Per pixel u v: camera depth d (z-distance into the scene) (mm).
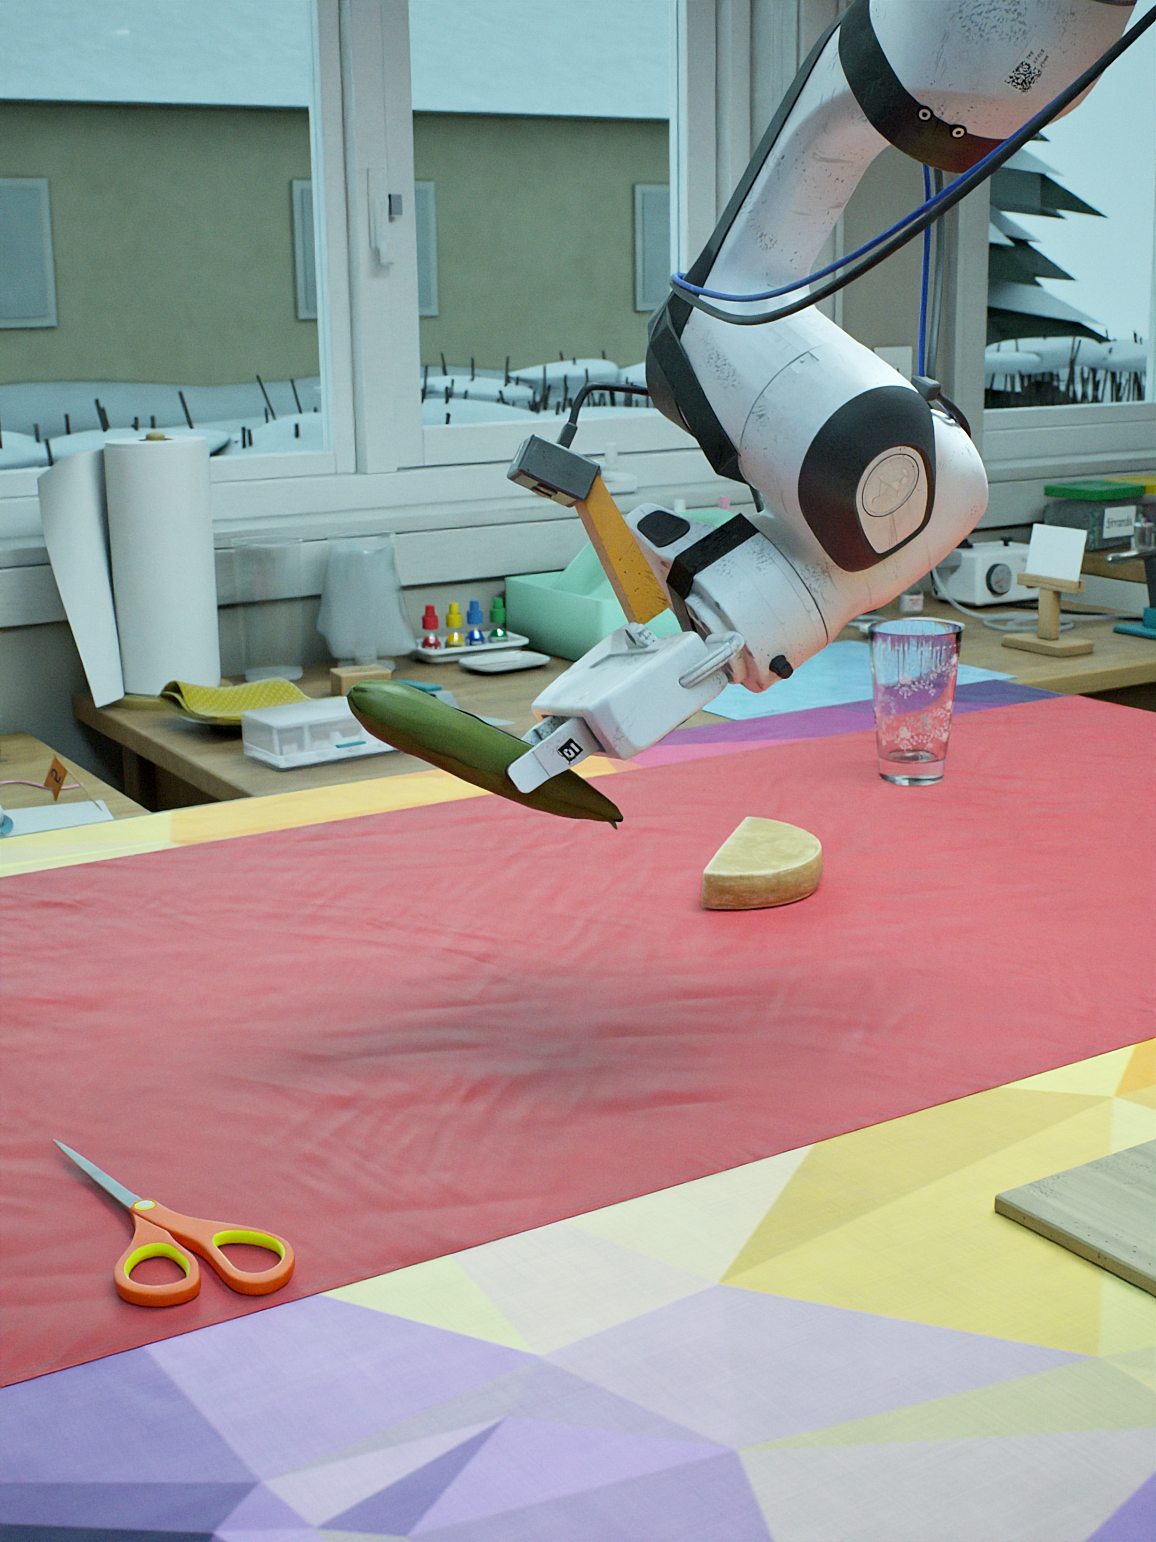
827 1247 873
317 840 1529
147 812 1895
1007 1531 670
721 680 1024
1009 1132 987
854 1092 1038
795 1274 849
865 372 1015
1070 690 2287
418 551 2466
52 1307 829
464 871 1442
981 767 1723
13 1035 1135
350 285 2504
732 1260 863
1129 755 1757
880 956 1246
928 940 1275
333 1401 757
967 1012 1148
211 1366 783
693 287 1050
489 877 1426
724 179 2748
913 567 1104
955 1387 759
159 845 1525
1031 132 830
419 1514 686
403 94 2491
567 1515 684
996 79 895
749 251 1050
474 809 1612
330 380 2524
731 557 1084
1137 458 3104
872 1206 911
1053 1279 840
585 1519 681
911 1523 676
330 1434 735
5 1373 778
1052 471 3013
